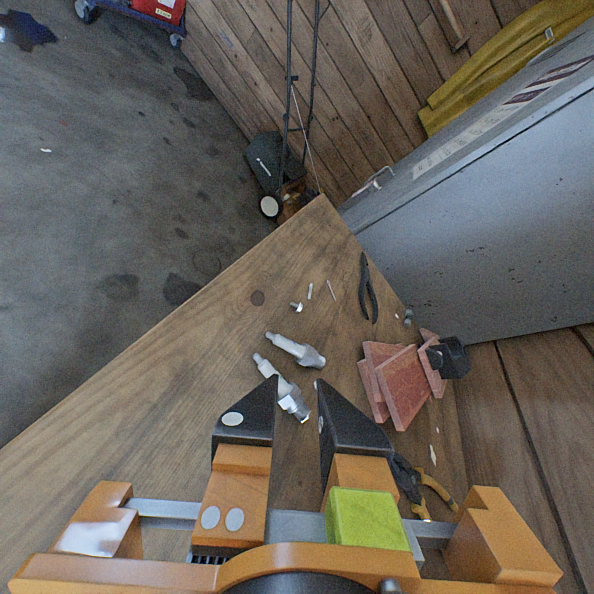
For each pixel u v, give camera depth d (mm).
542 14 1050
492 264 478
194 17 1656
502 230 440
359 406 279
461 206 444
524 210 411
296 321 261
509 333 545
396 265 563
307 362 225
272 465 180
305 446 206
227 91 1842
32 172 862
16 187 813
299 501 183
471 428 468
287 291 270
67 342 752
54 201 874
